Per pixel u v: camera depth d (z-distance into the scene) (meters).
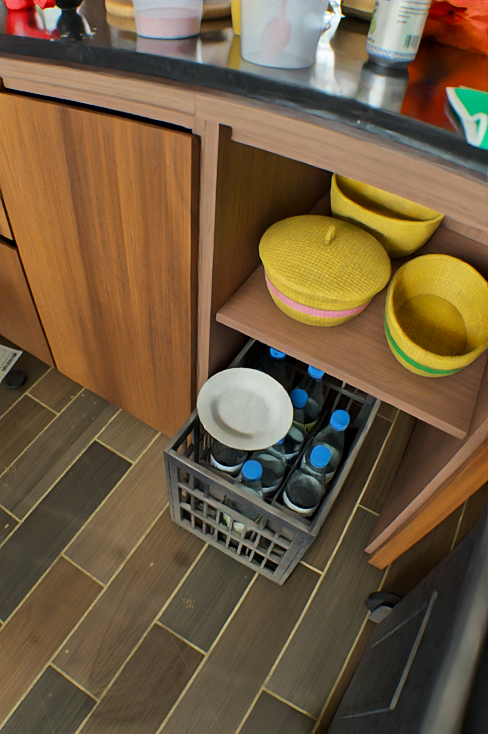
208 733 0.795
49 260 0.879
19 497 1.090
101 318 0.920
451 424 0.661
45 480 1.124
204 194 0.599
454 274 0.814
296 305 0.728
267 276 0.760
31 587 0.957
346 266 0.698
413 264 0.784
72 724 0.789
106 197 0.670
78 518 1.069
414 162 0.405
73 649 0.882
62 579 0.975
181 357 0.857
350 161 0.440
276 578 0.972
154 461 1.177
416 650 0.499
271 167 0.706
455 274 0.813
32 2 0.686
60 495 1.102
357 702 0.664
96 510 1.086
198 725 0.804
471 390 0.704
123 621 0.928
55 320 1.041
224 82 0.470
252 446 0.815
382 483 1.163
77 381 1.212
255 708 0.828
